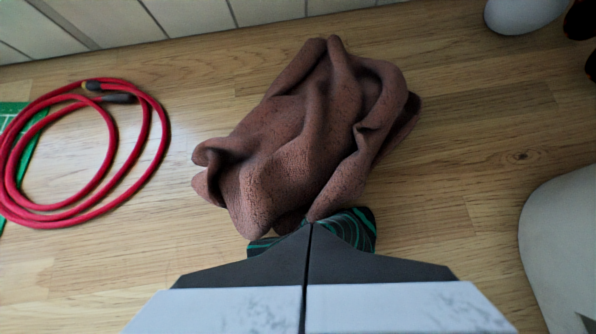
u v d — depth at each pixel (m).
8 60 0.300
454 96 0.259
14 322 0.214
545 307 0.186
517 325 0.192
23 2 0.235
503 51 0.273
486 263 0.207
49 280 0.223
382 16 0.299
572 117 0.244
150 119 0.272
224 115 0.268
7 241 0.237
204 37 0.305
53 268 0.227
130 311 0.211
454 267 0.208
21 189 0.254
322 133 0.198
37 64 0.307
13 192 0.244
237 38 0.302
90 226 0.237
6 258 0.232
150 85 0.286
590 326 0.186
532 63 0.266
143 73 0.293
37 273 0.226
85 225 0.238
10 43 0.277
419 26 0.291
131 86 0.279
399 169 0.237
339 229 0.142
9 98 0.292
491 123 0.247
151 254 0.225
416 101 0.245
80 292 0.219
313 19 0.304
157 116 0.272
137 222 0.236
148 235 0.231
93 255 0.228
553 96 0.253
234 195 0.183
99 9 0.253
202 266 0.220
